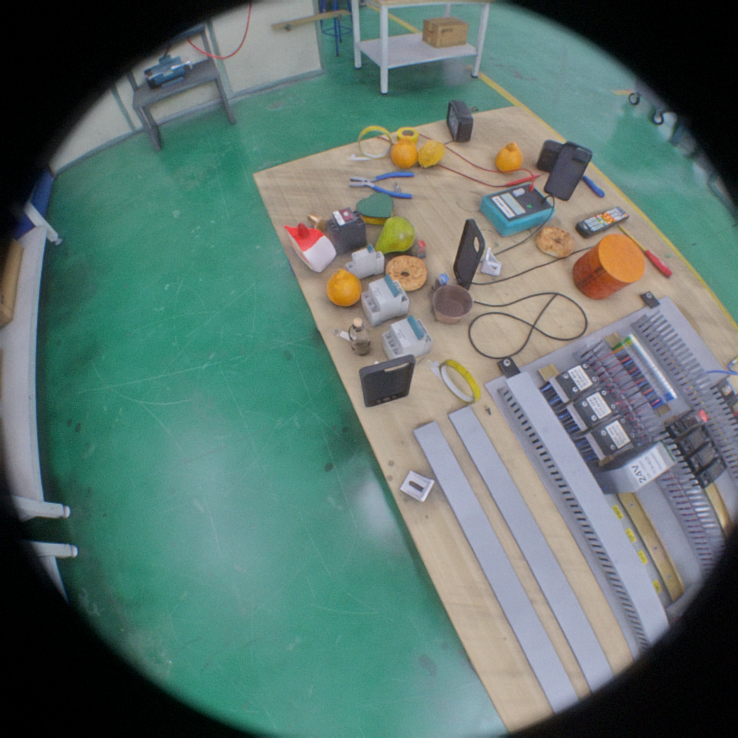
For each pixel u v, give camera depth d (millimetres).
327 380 1522
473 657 463
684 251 1826
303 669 1085
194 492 1334
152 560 1225
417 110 2359
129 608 1146
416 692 1051
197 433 1431
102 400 1492
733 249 1858
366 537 1268
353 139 2214
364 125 2282
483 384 636
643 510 531
